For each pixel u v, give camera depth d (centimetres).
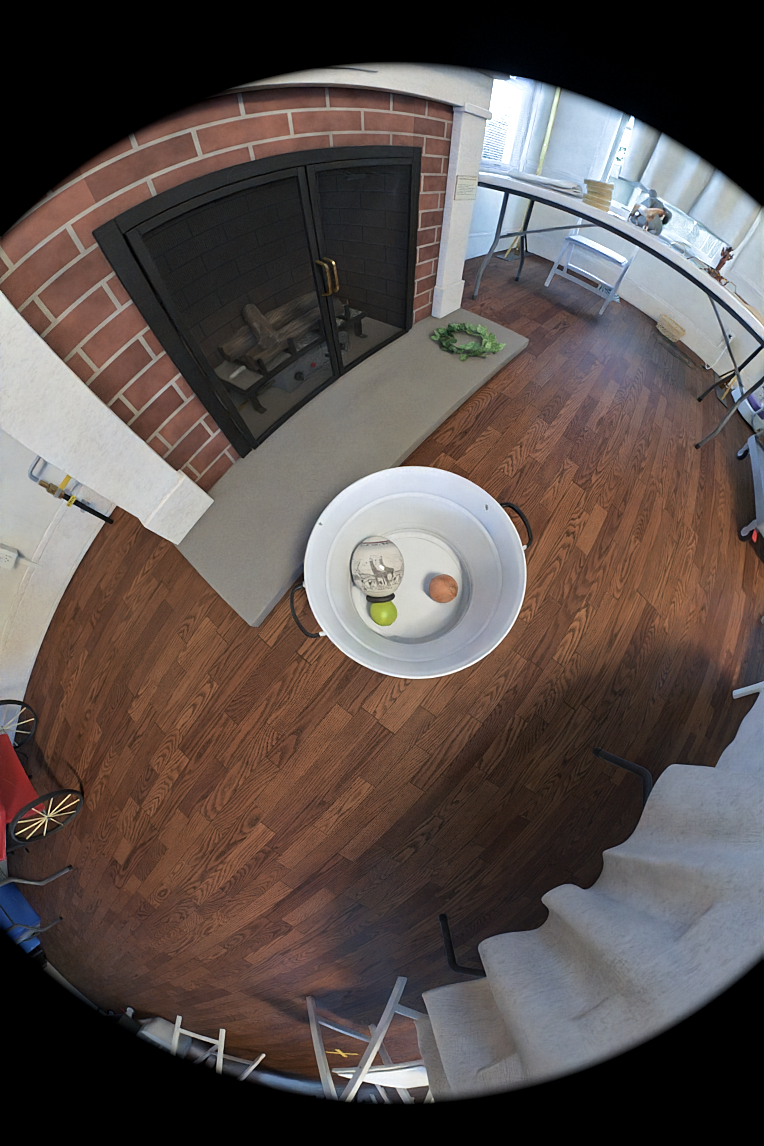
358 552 70.2
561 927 24.0
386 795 68.7
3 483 37.7
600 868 59.9
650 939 10.8
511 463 89.8
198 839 62.2
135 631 76.7
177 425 56.7
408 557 82.1
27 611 62.8
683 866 17.3
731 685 73.0
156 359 39.8
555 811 66.6
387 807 67.9
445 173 35.7
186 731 70.7
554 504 87.0
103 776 64.1
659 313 123.2
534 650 77.4
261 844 63.6
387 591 71.6
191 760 68.7
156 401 47.1
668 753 68.9
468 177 37.5
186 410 56.0
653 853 23.6
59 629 75.4
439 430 92.1
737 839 13.9
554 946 21.4
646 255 86.8
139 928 43.7
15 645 59.5
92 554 82.3
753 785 17.5
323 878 61.5
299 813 66.8
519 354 103.6
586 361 105.7
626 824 63.7
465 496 64.7
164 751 68.7
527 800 67.9
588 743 71.2
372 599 73.1
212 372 52.3
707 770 26.8
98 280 16.8
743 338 79.3
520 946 23.9
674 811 26.4
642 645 77.4
